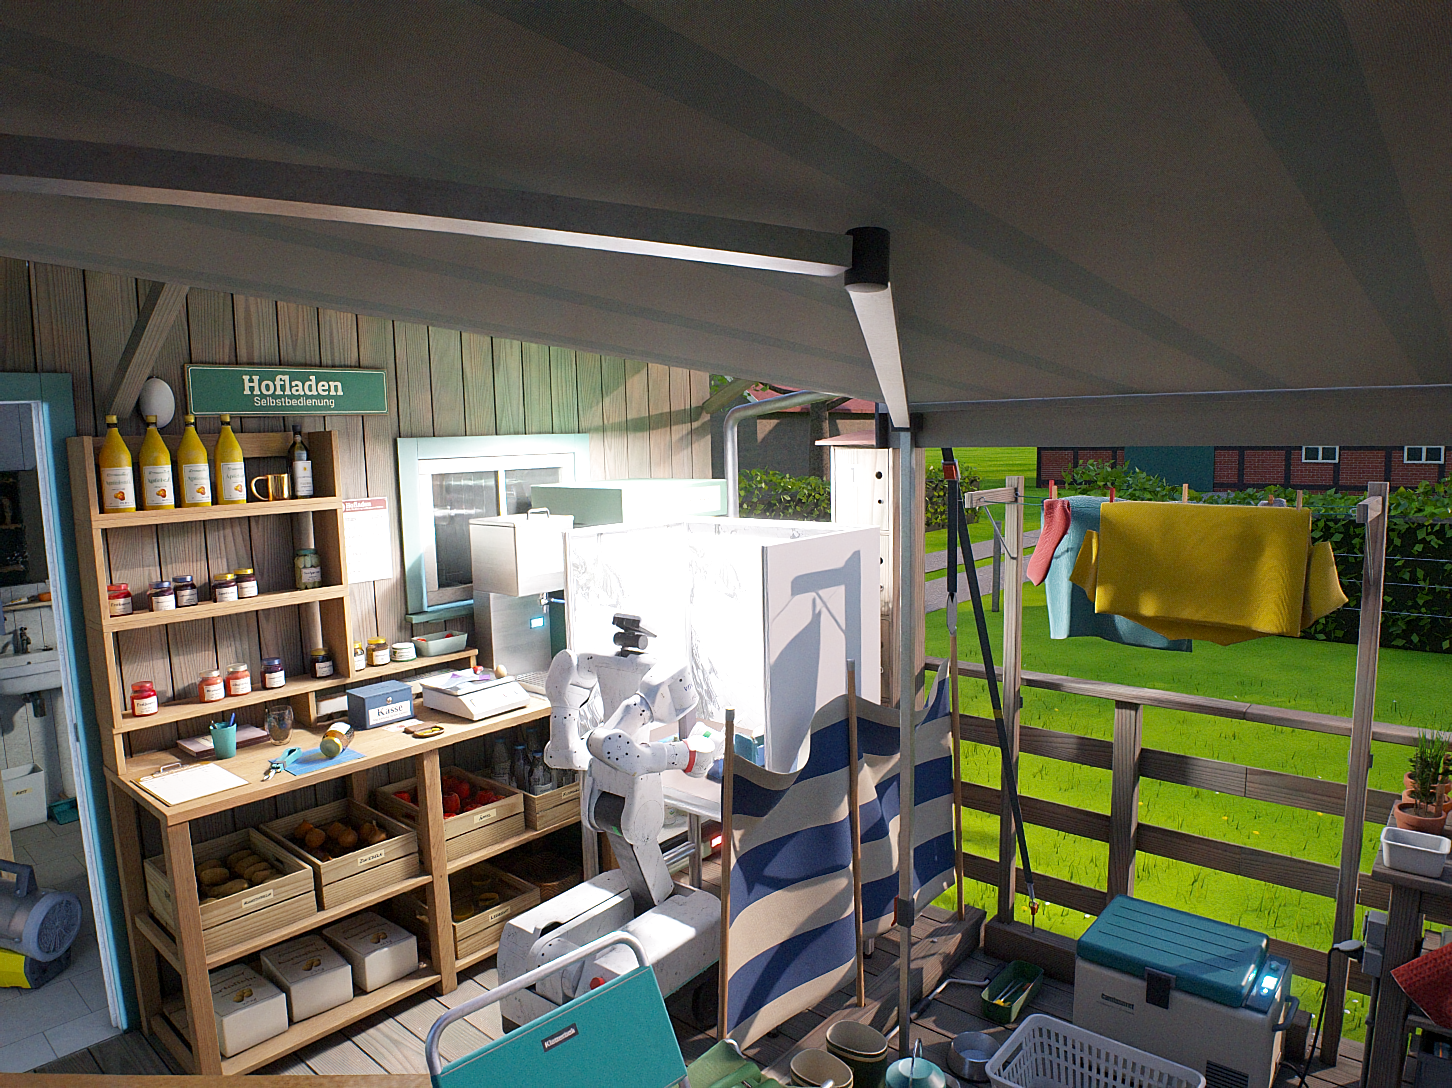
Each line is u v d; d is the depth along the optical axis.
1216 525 2.383
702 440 4.742
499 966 2.786
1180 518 2.442
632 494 3.545
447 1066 1.507
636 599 3.462
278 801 3.214
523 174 0.614
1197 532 2.415
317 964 2.895
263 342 3.079
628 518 3.538
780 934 2.558
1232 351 1.173
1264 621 2.326
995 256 0.763
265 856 2.968
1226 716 2.740
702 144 0.546
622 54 0.433
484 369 3.746
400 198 0.543
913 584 2.110
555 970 1.687
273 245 0.812
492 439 3.777
